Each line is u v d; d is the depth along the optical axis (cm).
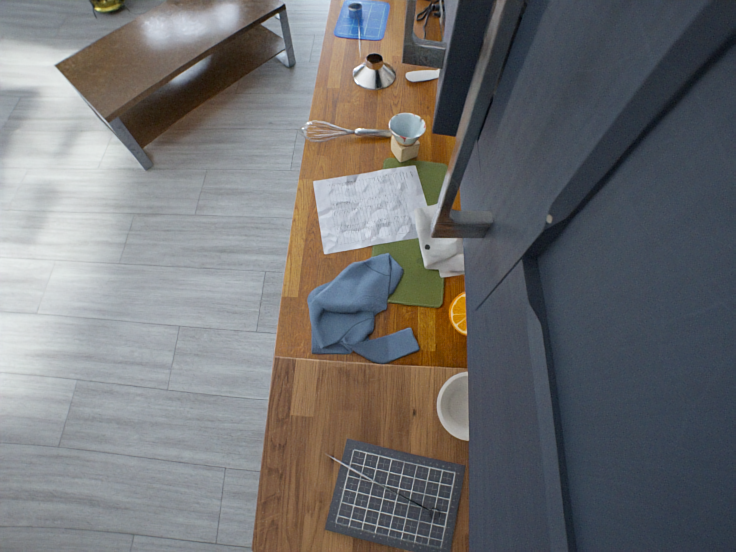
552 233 17.0
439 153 107.0
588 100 12.6
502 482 21.0
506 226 21.4
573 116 13.7
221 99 236.2
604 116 11.7
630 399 11.7
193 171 214.2
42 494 149.3
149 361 172.7
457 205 100.5
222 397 167.4
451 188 20.5
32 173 214.4
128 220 201.8
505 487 20.5
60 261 191.9
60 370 169.7
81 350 173.7
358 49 123.9
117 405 164.4
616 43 10.9
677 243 9.8
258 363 173.6
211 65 226.4
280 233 199.1
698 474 9.0
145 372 170.6
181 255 193.9
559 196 15.2
